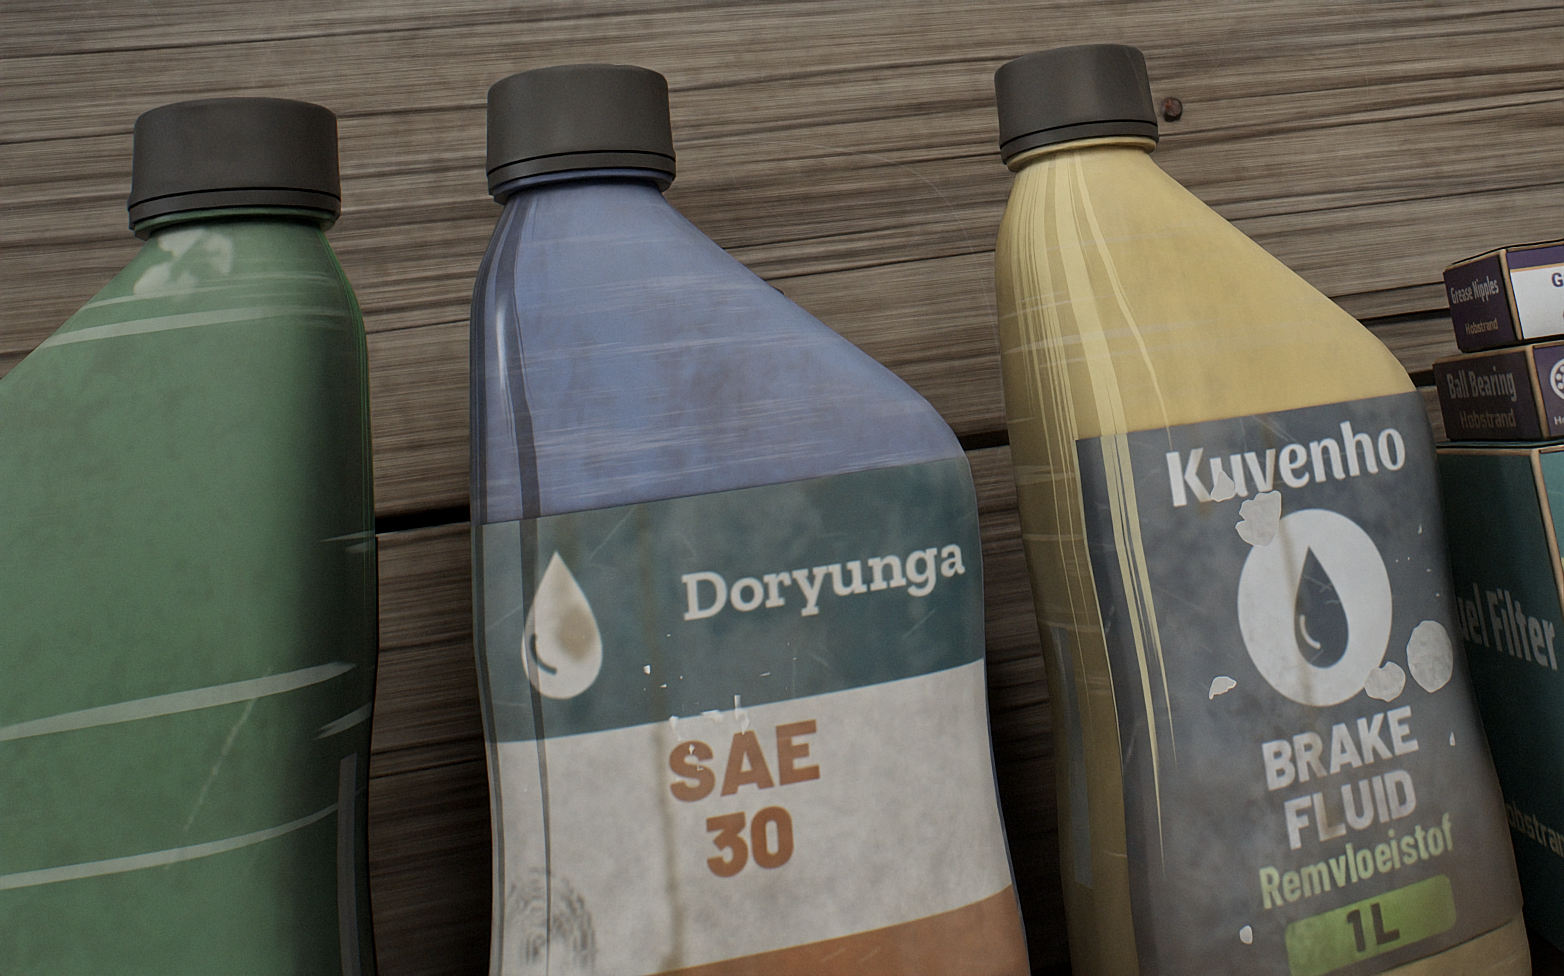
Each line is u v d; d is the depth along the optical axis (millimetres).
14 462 284
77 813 267
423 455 413
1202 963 306
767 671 287
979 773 296
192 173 309
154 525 282
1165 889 310
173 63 429
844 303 449
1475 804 341
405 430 414
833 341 318
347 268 423
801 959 274
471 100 443
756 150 457
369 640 313
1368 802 328
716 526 293
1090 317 345
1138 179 364
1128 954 313
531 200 321
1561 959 362
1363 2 516
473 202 435
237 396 294
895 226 459
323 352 308
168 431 288
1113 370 340
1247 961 308
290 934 274
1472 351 417
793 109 463
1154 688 322
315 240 323
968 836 289
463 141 439
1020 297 358
